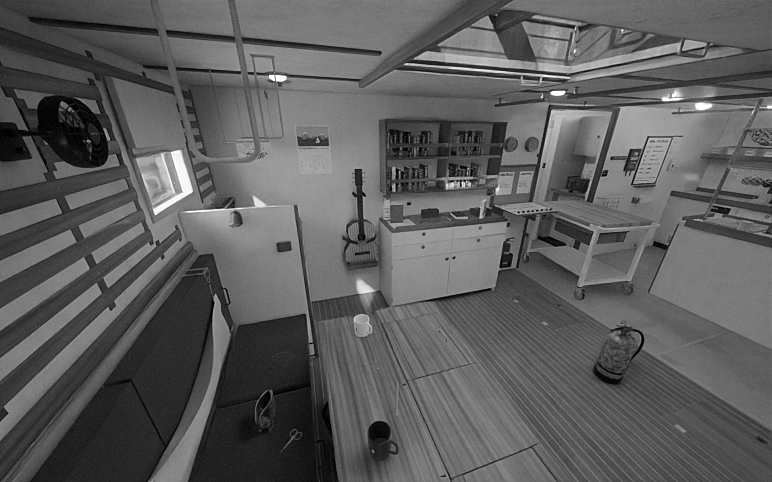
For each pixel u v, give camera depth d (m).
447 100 2.727
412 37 0.967
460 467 0.923
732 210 3.766
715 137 4.199
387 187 2.777
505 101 2.920
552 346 2.498
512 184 3.340
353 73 1.602
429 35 0.854
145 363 0.948
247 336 1.895
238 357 1.721
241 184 2.443
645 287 3.467
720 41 0.806
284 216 1.829
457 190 2.910
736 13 0.617
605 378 2.130
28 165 0.767
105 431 0.744
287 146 2.442
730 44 0.833
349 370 1.290
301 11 0.763
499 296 3.244
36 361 0.713
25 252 0.729
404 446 0.982
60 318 0.804
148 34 0.927
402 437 1.011
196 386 1.231
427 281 2.960
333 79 1.733
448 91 1.907
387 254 2.834
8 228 0.694
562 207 3.492
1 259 0.663
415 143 2.670
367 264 2.978
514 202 3.454
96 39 1.028
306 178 2.593
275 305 2.051
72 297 0.843
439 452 0.966
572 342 2.548
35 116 0.797
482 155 2.910
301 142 2.463
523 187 3.409
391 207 2.727
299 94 2.323
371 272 3.205
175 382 1.115
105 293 0.978
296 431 1.304
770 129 2.624
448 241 2.846
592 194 3.841
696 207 4.108
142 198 1.292
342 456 0.951
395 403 1.136
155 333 1.062
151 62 1.385
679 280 3.057
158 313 1.176
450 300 3.157
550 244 4.745
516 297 3.228
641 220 3.011
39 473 0.631
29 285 0.720
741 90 2.072
